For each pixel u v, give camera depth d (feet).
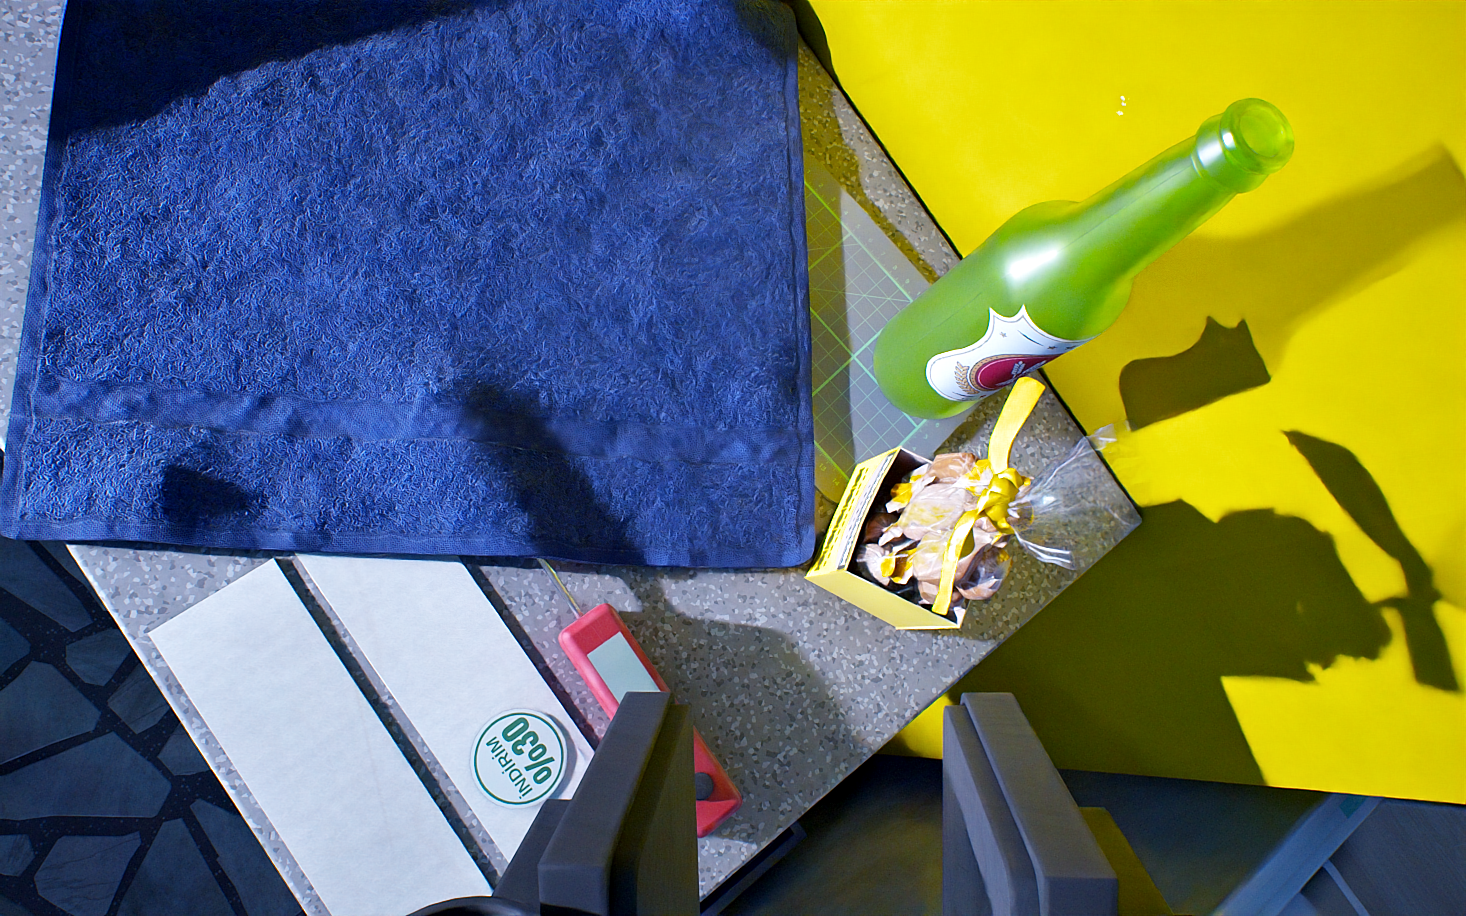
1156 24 1.313
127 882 3.515
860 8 1.724
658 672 1.530
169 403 1.416
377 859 1.365
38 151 1.461
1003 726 0.318
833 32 1.809
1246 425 1.541
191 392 1.428
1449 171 1.133
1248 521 1.641
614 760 0.303
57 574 3.670
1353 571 1.528
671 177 1.704
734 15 1.749
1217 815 2.288
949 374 1.530
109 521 1.348
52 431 1.369
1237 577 1.729
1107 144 1.471
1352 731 1.707
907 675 1.636
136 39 1.502
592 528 1.531
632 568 1.555
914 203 1.849
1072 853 0.240
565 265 1.623
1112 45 1.379
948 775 0.345
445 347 1.531
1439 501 1.355
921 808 3.391
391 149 1.587
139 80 1.502
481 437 1.495
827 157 1.821
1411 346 1.272
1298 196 1.284
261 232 1.504
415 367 1.506
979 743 0.316
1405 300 1.247
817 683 1.592
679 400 1.622
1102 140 1.475
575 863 0.243
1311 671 1.708
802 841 3.820
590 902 0.243
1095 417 1.799
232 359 1.454
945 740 0.351
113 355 1.412
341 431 1.469
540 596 1.508
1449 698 1.514
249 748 1.354
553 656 1.494
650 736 0.320
